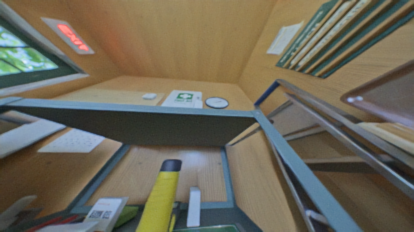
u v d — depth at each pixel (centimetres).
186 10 90.6
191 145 52.5
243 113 22.6
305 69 55.6
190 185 40.4
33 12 71.7
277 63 77.6
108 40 112.4
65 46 88.2
